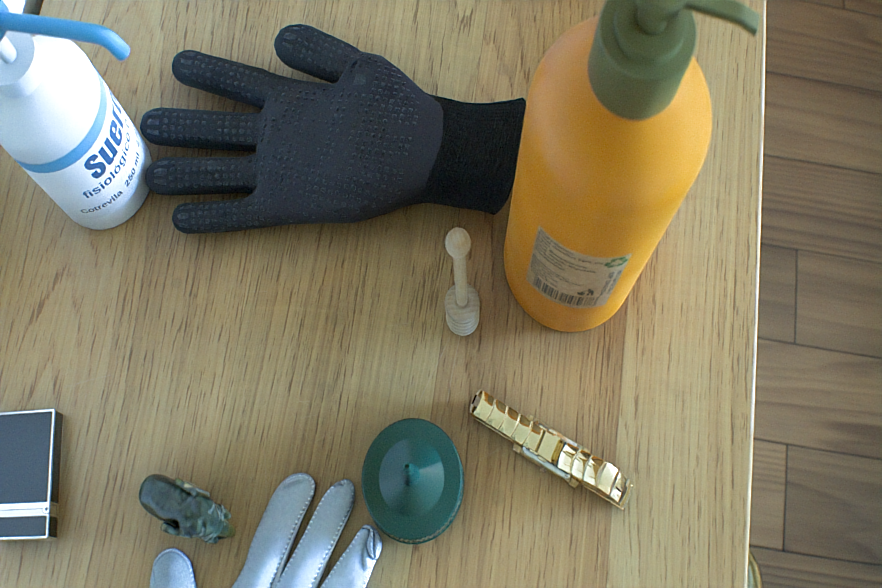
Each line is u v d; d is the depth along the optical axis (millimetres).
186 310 498
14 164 529
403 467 417
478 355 484
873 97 1472
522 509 459
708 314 485
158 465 474
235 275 503
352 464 470
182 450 475
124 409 483
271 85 513
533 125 343
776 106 1474
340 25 547
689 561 449
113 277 505
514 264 456
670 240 498
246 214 494
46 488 459
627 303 489
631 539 453
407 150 478
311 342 490
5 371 492
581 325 471
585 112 326
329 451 472
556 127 333
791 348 1355
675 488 459
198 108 534
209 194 518
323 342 489
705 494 458
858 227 1407
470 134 477
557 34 539
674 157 328
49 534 454
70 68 427
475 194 478
